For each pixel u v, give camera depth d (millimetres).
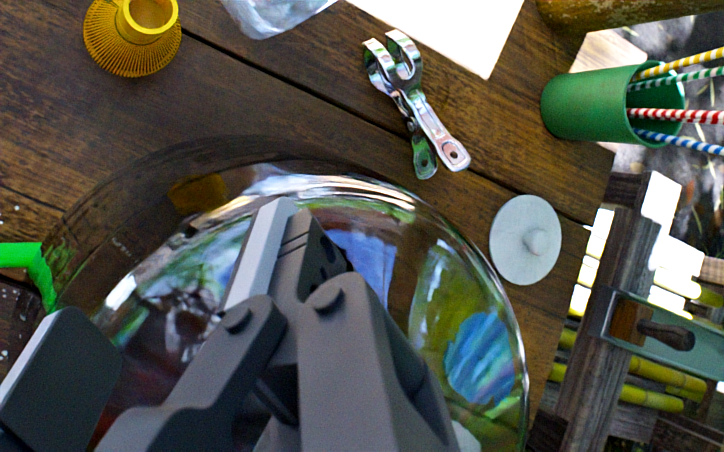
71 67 425
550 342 605
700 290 1177
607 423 735
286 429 110
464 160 495
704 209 2044
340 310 97
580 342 768
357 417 77
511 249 578
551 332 607
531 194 604
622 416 1105
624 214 801
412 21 552
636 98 591
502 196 588
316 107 506
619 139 543
